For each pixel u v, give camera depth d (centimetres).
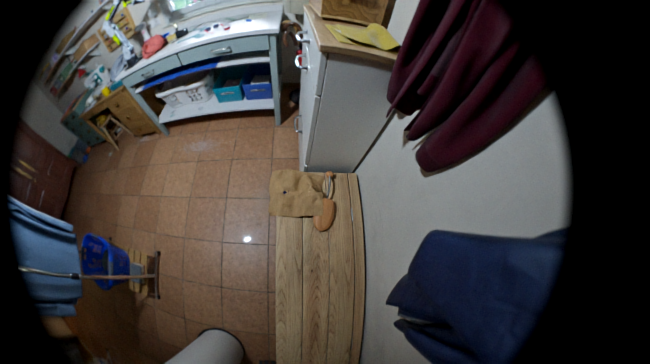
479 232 16.5
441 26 9.5
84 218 109.6
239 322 90.8
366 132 53.8
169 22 71.5
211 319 90.2
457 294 11.0
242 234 113.3
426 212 32.9
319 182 75.0
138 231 110.5
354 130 53.4
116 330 68.6
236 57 87.8
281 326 54.3
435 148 23.7
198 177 128.4
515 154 8.8
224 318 91.3
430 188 31.7
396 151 46.3
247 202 121.3
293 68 142.3
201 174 129.3
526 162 6.8
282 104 156.0
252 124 146.7
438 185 28.9
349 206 72.1
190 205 120.0
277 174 77.0
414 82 21.3
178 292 95.6
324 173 77.6
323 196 73.7
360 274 61.8
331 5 29.2
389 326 38.2
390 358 30.3
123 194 122.5
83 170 136.0
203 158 134.6
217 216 117.4
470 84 12.0
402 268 40.0
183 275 100.9
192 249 108.3
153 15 54.7
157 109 133.4
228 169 130.7
